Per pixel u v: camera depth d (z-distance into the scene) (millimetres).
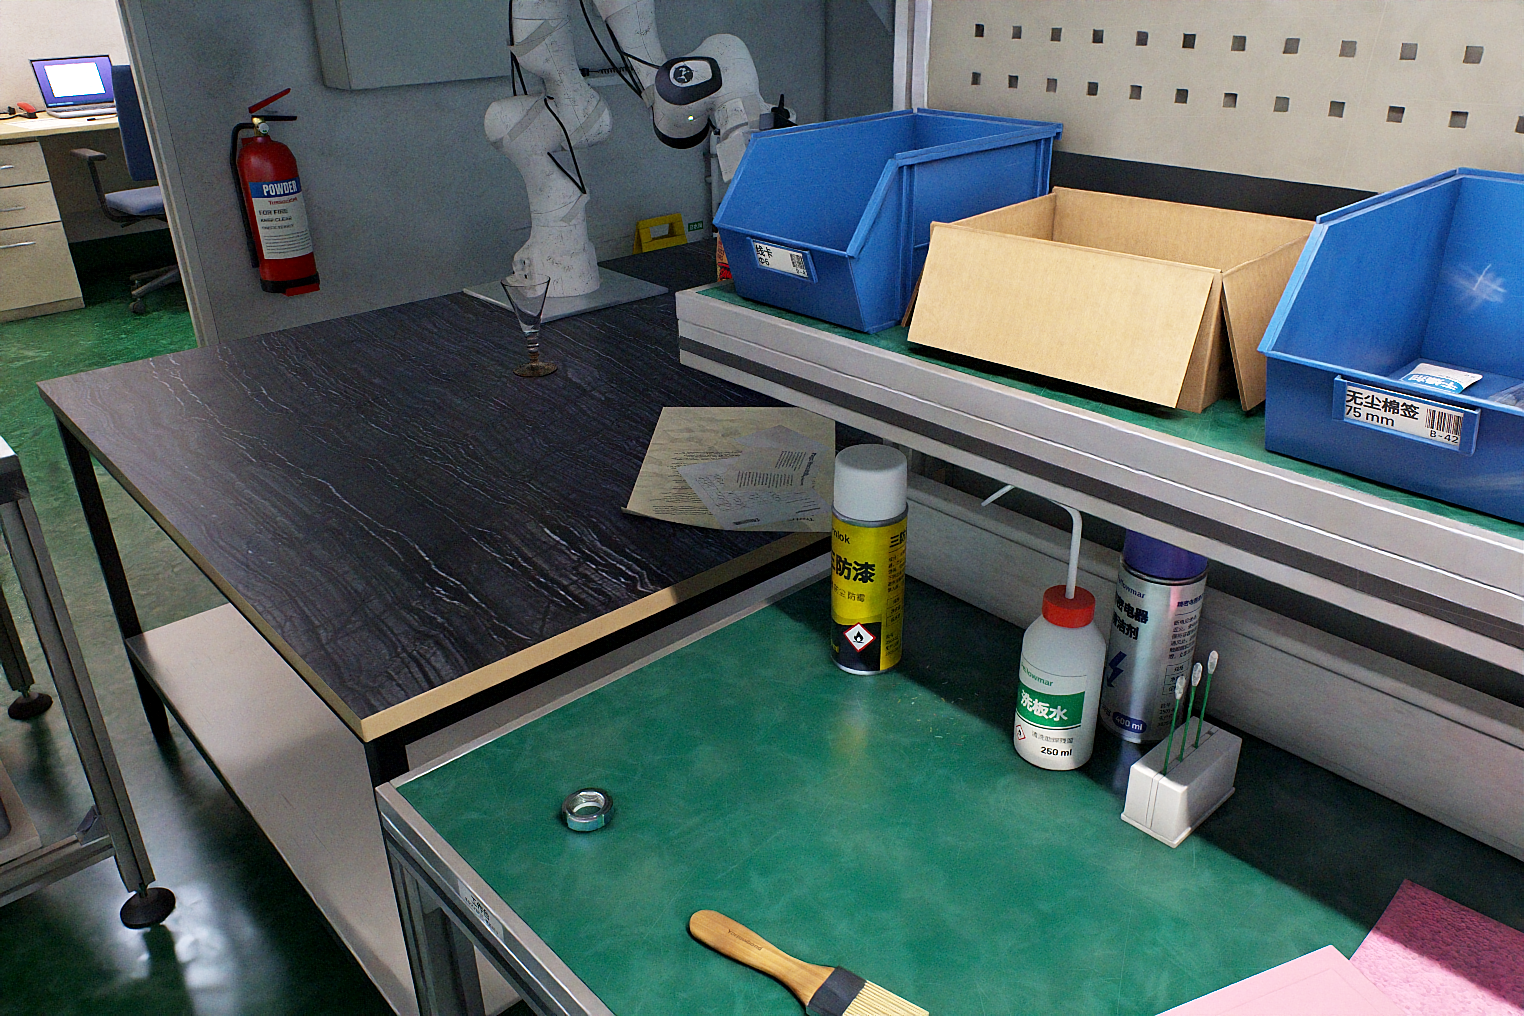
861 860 820
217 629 2196
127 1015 1678
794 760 921
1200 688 957
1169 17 842
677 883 803
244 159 2978
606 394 1876
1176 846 827
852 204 984
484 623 1248
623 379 1940
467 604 1284
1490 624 552
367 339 2161
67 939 1809
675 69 1913
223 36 2965
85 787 2138
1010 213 839
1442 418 547
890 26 4098
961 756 922
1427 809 846
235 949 1786
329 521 1476
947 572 1136
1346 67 765
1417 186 677
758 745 939
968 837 839
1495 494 553
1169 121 866
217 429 1767
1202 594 885
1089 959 737
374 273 3436
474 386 1921
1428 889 784
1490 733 795
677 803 878
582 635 1248
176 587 2806
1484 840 822
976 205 878
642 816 865
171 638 2170
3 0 5038
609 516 1476
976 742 938
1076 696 871
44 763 2204
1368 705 852
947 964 736
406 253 3485
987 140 855
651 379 1937
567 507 1502
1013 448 736
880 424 818
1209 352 674
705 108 1957
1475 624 557
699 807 873
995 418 739
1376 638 947
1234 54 816
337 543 1421
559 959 745
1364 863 809
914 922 768
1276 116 807
